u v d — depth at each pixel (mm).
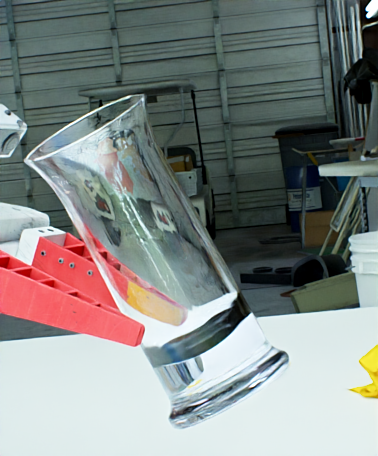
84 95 10291
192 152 10353
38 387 1552
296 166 11884
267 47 12856
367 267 2820
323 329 1776
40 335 6535
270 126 12919
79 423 1318
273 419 1243
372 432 1148
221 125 12918
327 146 11937
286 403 1311
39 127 13113
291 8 12751
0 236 673
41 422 1342
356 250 2840
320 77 12838
